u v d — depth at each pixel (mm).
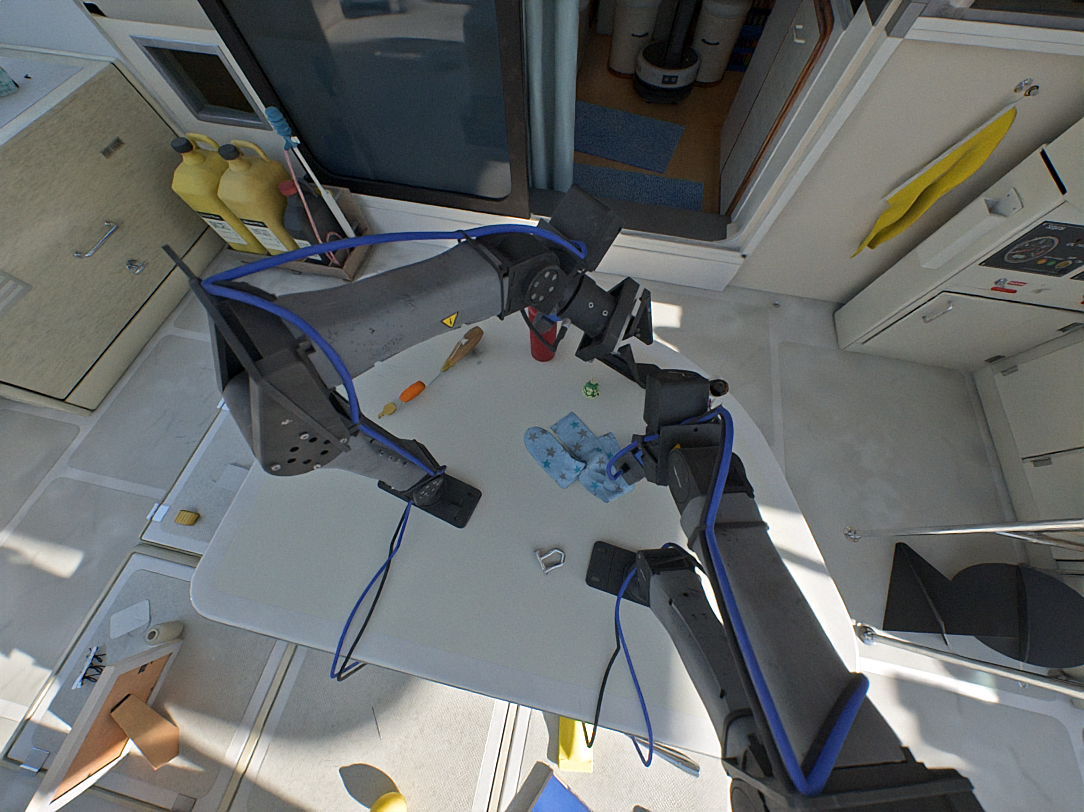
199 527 859
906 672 1115
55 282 1291
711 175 2066
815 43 1124
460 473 639
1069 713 1074
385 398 699
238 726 708
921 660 1126
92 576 1223
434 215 1670
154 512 870
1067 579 1144
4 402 1488
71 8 1221
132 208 1459
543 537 596
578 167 2073
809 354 1580
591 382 649
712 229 1593
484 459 650
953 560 1243
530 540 594
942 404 1482
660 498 622
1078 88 913
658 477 382
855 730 185
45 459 1388
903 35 862
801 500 1325
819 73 1098
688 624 352
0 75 1190
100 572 1228
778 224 1408
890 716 1070
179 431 1434
